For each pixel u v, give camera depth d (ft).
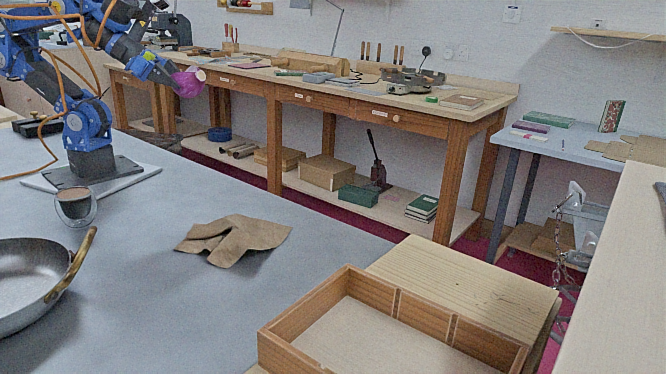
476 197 8.011
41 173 3.030
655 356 0.674
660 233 1.076
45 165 3.190
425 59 8.241
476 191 7.976
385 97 6.499
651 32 6.011
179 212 2.707
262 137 11.789
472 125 6.337
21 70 2.806
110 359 1.588
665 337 0.716
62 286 1.738
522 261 7.748
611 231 1.073
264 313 1.876
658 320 0.757
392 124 6.622
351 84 7.112
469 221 7.688
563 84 6.907
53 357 1.578
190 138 11.299
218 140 11.085
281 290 2.033
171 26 11.325
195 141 11.087
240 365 1.600
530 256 7.923
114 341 1.672
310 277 2.142
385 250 2.418
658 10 5.890
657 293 0.834
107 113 2.970
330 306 1.797
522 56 7.165
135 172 3.154
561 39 6.737
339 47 9.377
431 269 2.062
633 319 0.757
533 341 1.637
